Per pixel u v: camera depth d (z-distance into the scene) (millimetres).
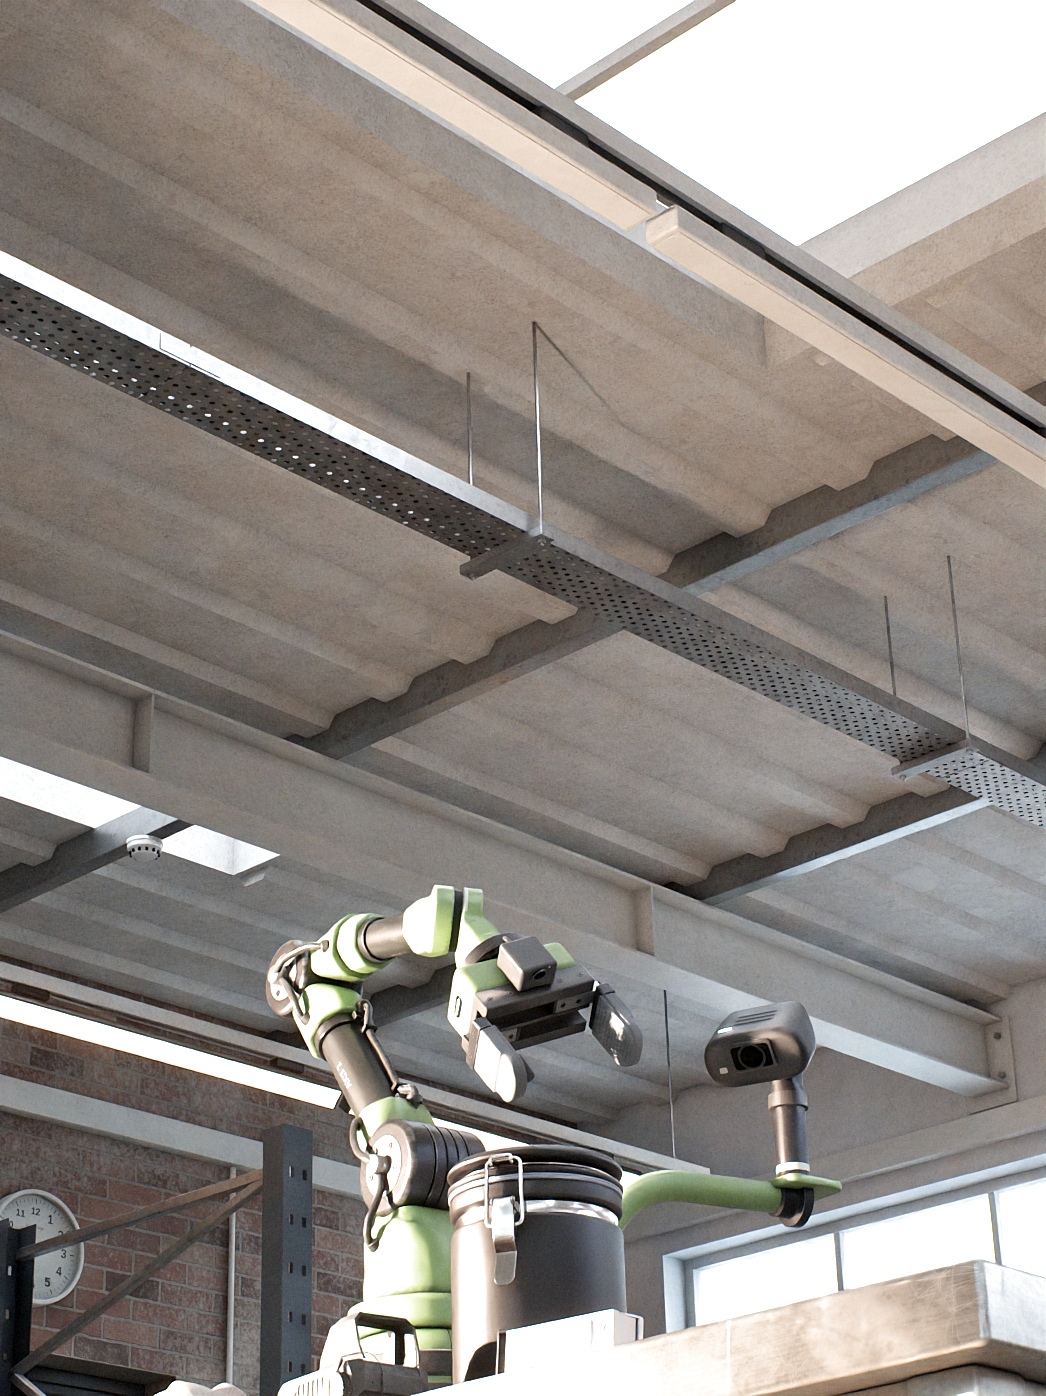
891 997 9133
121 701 7030
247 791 7254
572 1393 1388
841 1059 9899
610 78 5434
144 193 5283
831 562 6665
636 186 4036
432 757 7657
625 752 7684
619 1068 10133
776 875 8256
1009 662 7172
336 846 7337
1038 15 5355
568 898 8077
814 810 7992
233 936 8849
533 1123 8304
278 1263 5605
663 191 4179
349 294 5624
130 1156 9048
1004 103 5594
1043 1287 1273
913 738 6480
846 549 6679
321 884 8474
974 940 8964
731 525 6490
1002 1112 9285
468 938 2137
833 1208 9722
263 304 5686
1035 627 7075
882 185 5829
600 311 5714
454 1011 2100
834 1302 1292
